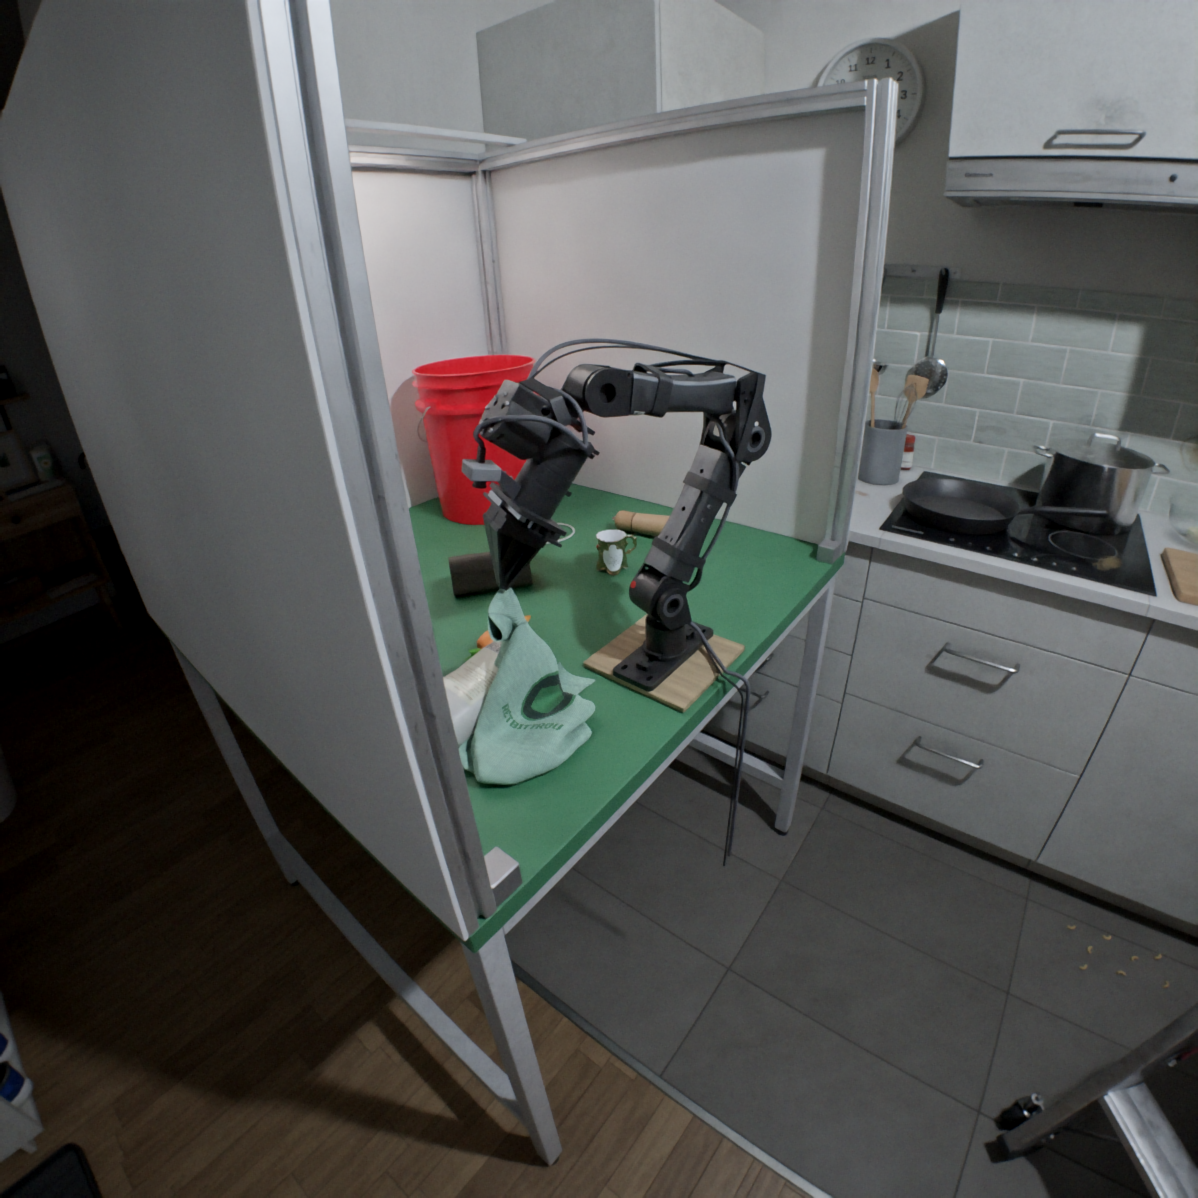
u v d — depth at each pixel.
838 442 1.162
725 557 1.282
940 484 1.539
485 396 1.344
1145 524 1.368
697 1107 1.091
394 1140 1.047
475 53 1.496
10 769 1.971
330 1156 1.015
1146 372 1.330
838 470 1.184
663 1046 1.207
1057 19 0.939
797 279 1.122
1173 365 1.285
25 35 1.179
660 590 0.869
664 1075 1.153
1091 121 0.982
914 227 1.545
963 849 1.587
